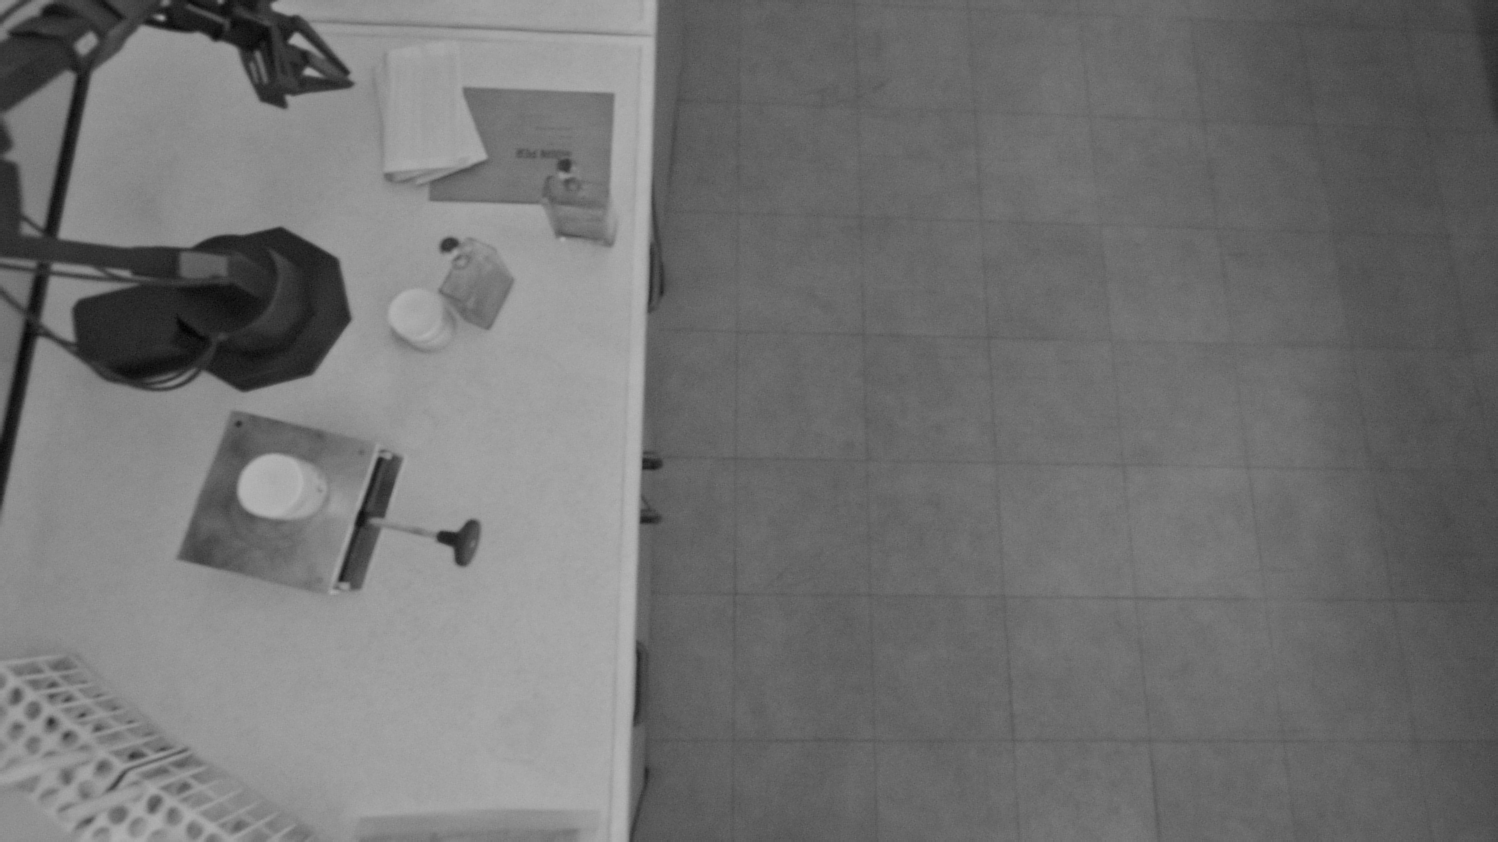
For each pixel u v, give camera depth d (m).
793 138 2.026
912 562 1.812
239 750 0.837
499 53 1.027
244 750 0.837
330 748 0.842
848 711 1.736
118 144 0.974
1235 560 1.851
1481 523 1.901
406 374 0.931
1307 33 2.173
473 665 0.867
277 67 0.770
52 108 0.941
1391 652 1.824
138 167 0.969
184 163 0.973
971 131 2.056
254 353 0.909
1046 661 1.781
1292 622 1.827
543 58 1.029
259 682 0.852
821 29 2.098
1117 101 2.097
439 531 0.848
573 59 1.031
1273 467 1.904
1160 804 1.728
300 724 0.845
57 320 0.924
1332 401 1.948
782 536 1.810
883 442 1.869
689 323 1.907
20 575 0.863
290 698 0.850
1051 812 1.713
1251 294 1.998
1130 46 2.136
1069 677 1.776
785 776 1.702
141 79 0.994
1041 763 1.734
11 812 0.814
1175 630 1.810
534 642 0.875
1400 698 1.803
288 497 0.758
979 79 2.090
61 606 0.858
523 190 0.983
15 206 0.547
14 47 0.593
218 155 0.978
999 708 1.754
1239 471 1.898
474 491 0.907
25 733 0.741
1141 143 2.074
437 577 0.884
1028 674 1.773
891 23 2.113
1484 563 1.880
